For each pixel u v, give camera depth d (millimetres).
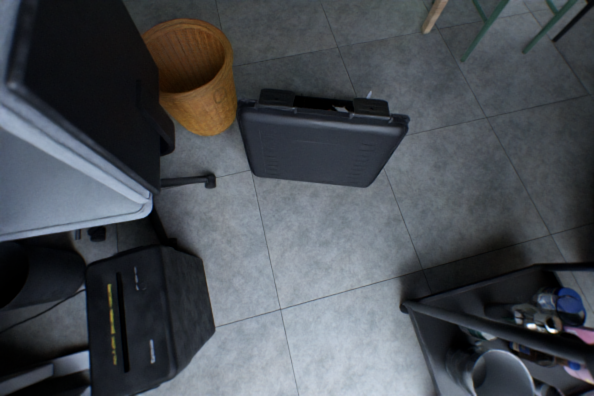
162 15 1470
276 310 1006
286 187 1163
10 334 962
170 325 632
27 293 800
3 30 294
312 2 1524
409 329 993
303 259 1067
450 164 1214
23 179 662
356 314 1006
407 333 989
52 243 1067
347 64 1386
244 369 942
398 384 937
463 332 865
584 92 1358
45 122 338
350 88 1338
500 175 1201
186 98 897
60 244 1067
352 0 1536
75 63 375
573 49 1449
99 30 454
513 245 1101
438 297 893
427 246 1093
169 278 689
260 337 975
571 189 1186
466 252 1088
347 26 1471
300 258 1068
